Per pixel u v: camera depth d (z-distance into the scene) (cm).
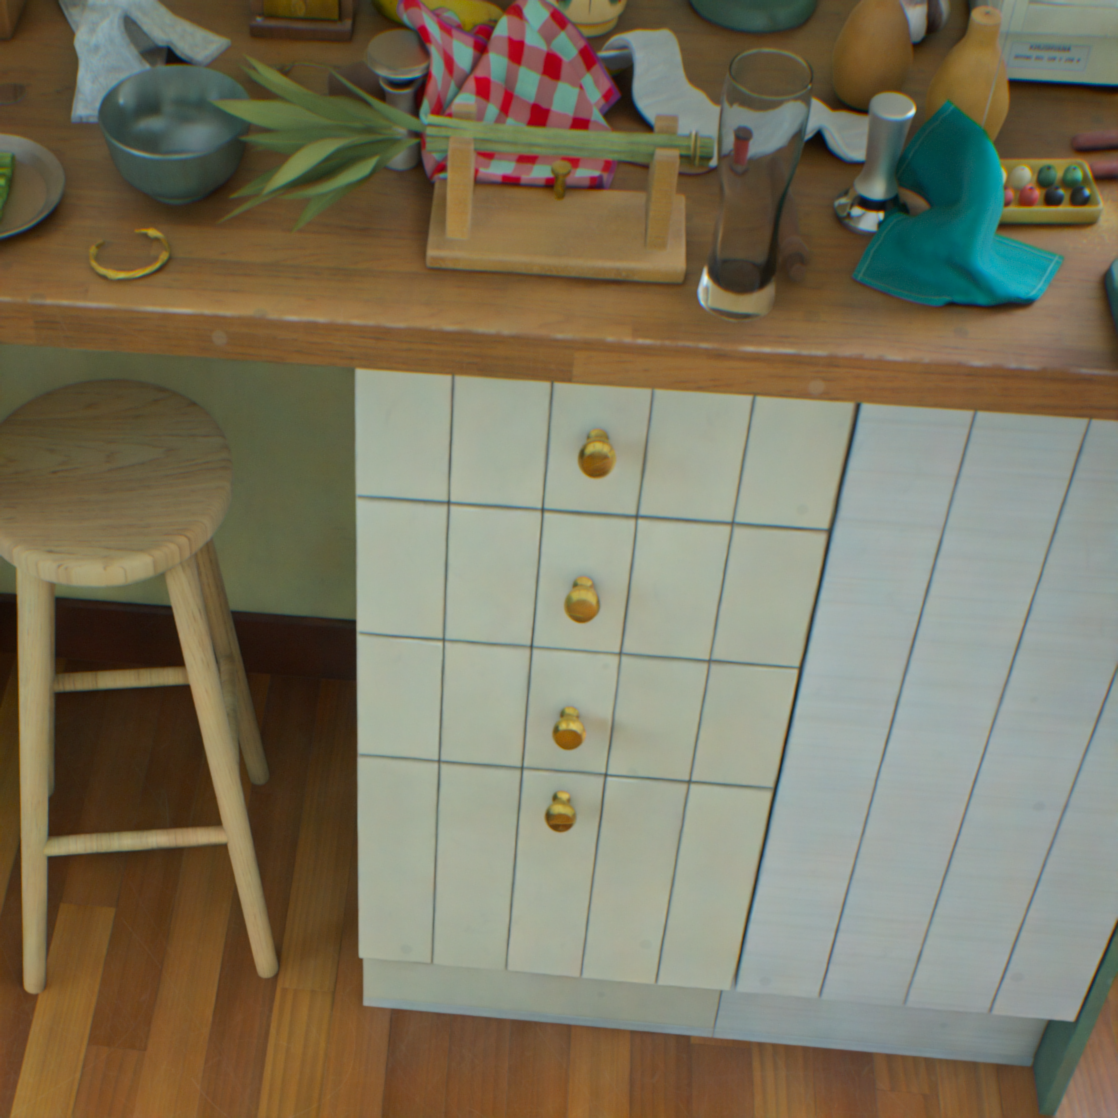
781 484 161.0
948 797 184.6
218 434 197.2
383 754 188.2
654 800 188.9
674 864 195.2
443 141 150.2
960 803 185.0
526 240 153.5
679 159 149.6
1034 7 163.0
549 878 198.5
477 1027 224.9
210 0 178.7
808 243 155.8
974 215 147.3
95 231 156.6
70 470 194.3
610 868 196.5
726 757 183.8
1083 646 169.9
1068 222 157.2
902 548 164.4
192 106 162.3
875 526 163.1
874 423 155.9
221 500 191.6
